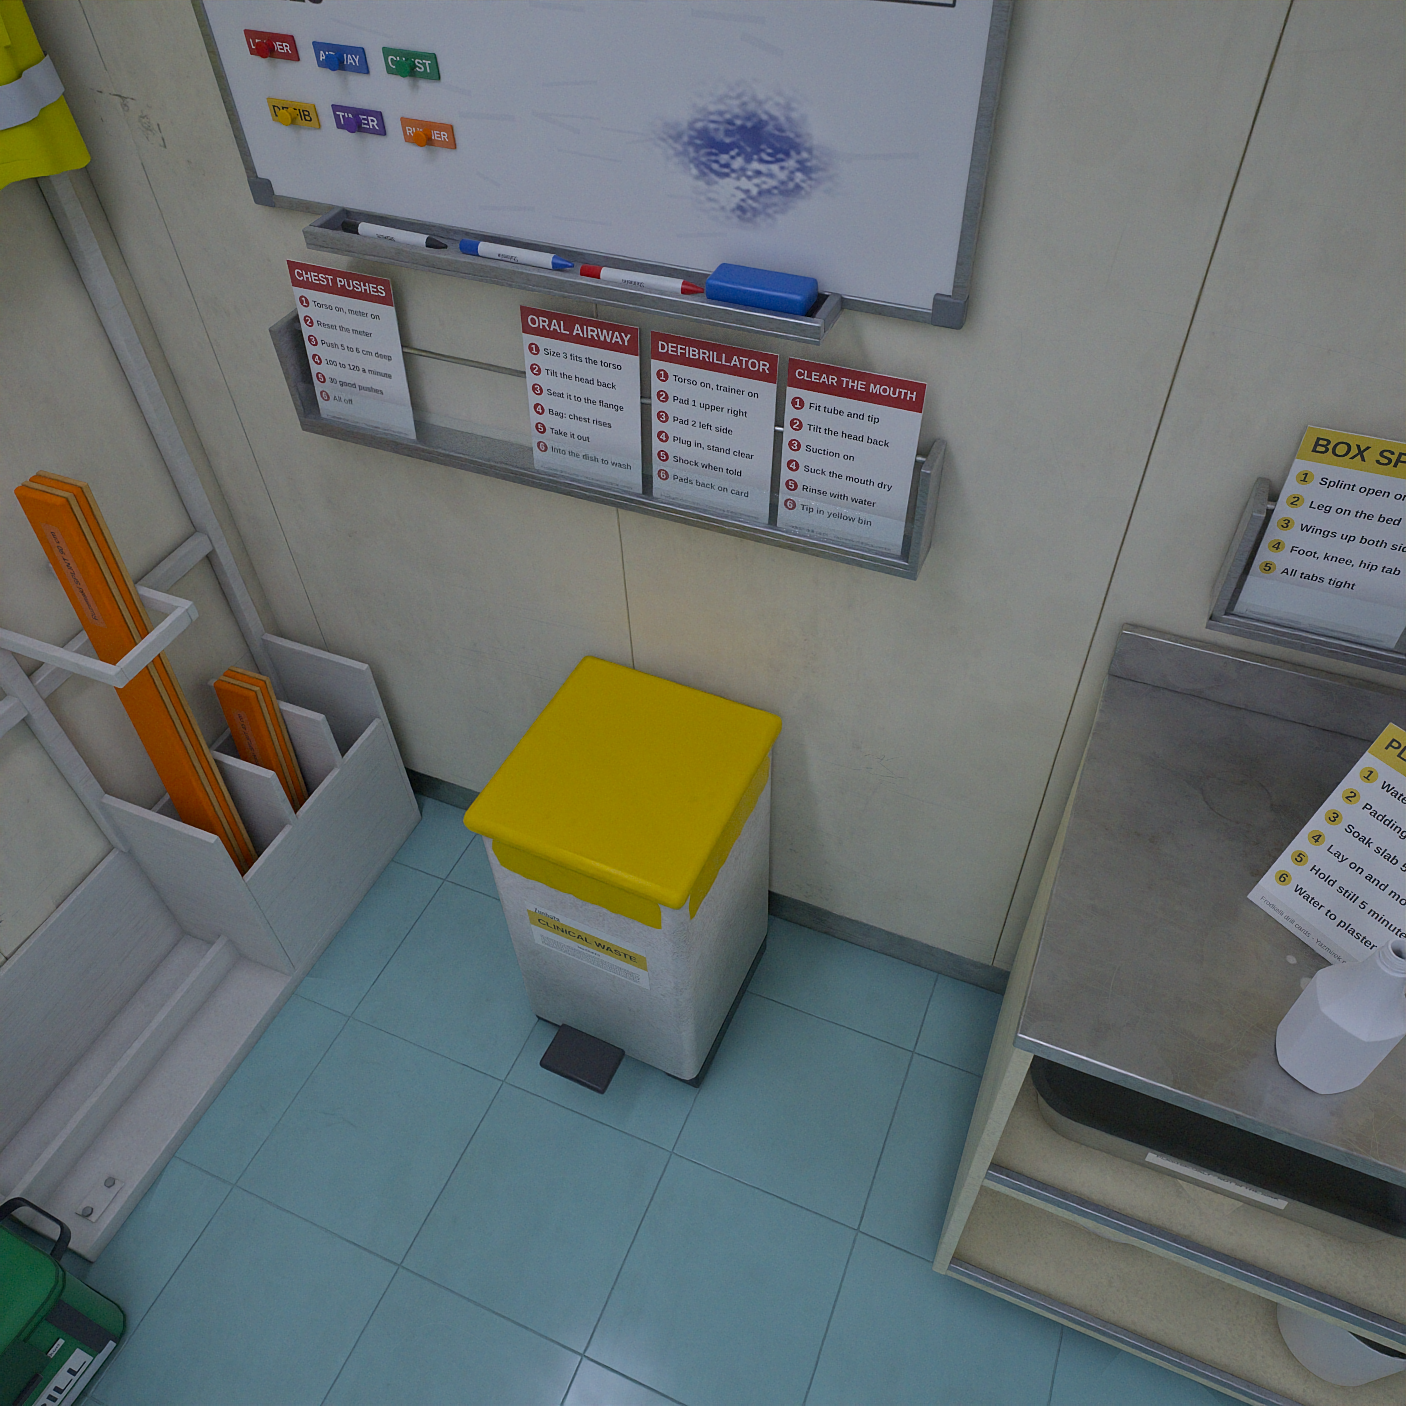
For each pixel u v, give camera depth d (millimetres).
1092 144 945
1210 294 990
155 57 1259
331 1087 1801
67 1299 1430
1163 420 1086
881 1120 1741
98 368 1511
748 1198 1667
